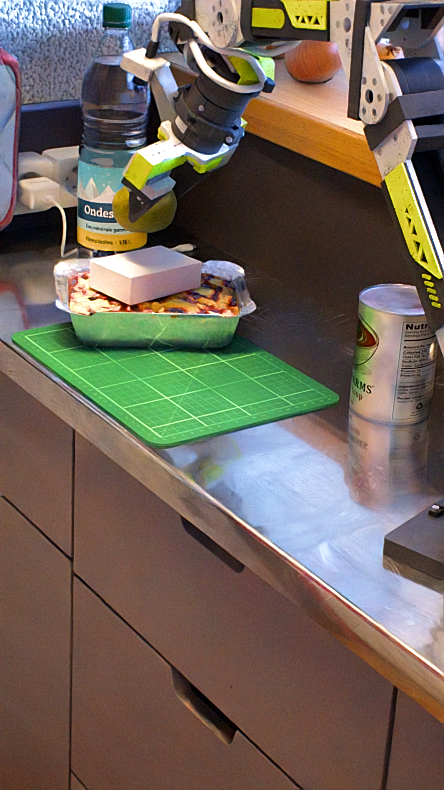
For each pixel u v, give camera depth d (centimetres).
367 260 160.2
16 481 162.0
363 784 116.7
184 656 137.4
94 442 140.5
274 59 189.1
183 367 149.0
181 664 138.2
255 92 142.5
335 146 158.6
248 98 142.6
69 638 158.4
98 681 154.3
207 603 131.9
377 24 116.9
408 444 136.1
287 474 129.4
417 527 118.8
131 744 150.6
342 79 180.3
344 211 161.9
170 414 138.7
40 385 148.1
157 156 142.6
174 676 140.5
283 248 172.8
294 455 132.8
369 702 113.8
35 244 182.1
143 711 146.8
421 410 140.3
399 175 116.9
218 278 163.7
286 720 124.5
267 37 135.9
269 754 127.9
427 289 116.2
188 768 141.1
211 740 136.2
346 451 134.1
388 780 113.7
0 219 174.4
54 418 150.9
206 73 139.8
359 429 138.5
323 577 113.9
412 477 130.1
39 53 180.4
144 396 142.1
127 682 148.6
